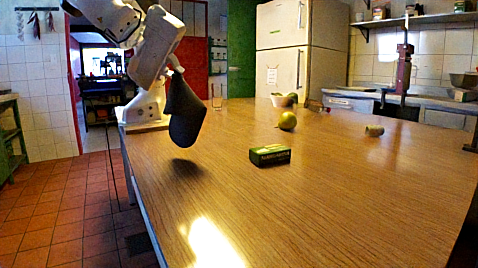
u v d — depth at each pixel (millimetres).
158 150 604
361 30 1976
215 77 3487
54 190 1741
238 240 269
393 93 1420
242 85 2522
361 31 1850
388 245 242
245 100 1808
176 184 415
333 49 1946
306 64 1781
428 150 582
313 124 937
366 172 457
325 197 366
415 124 947
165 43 442
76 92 7956
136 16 422
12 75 2029
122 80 4184
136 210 1560
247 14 2367
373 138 720
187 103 478
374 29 1865
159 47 452
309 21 1704
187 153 585
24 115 2177
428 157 527
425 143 651
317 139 714
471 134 755
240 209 338
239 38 2375
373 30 1875
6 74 1990
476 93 1121
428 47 1503
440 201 322
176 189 396
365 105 1566
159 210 329
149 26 430
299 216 317
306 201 356
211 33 3297
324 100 1882
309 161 529
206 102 1673
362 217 304
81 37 7911
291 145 654
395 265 209
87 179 1995
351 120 1028
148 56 476
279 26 1969
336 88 1925
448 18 1251
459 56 1323
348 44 2122
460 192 341
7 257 949
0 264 892
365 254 232
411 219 286
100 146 3001
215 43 3366
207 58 3213
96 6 421
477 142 546
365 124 941
